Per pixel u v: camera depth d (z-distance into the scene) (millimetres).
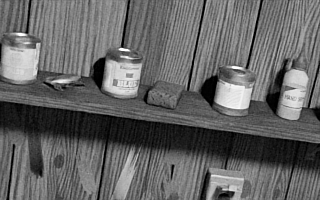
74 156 1823
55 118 1784
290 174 1896
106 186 1859
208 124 1609
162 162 1850
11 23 1695
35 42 1588
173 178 1868
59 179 1841
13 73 1588
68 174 1838
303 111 1791
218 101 1657
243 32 1752
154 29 1730
